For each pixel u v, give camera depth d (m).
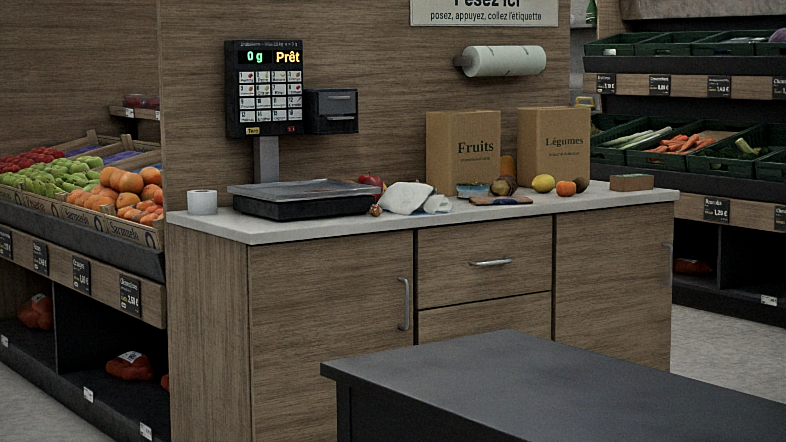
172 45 3.349
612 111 7.167
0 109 5.196
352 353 3.204
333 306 3.154
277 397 3.091
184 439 3.433
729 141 6.013
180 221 3.316
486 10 3.929
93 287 3.895
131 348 4.523
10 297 5.286
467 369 1.848
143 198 3.897
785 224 5.414
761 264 5.948
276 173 3.483
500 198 3.491
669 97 6.789
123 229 3.664
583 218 3.607
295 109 3.473
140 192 3.910
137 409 3.944
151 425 3.774
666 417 1.601
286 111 3.465
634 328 3.779
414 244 3.323
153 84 5.567
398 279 3.256
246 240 2.998
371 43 3.706
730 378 4.707
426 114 3.731
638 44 6.699
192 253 3.281
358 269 3.184
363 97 3.712
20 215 4.476
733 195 5.669
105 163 4.870
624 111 7.086
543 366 1.862
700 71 6.365
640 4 7.028
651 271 3.792
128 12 5.463
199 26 3.387
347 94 3.558
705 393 1.710
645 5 6.998
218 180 3.473
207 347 3.253
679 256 6.725
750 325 5.599
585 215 3.610
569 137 3.888
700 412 1.621
